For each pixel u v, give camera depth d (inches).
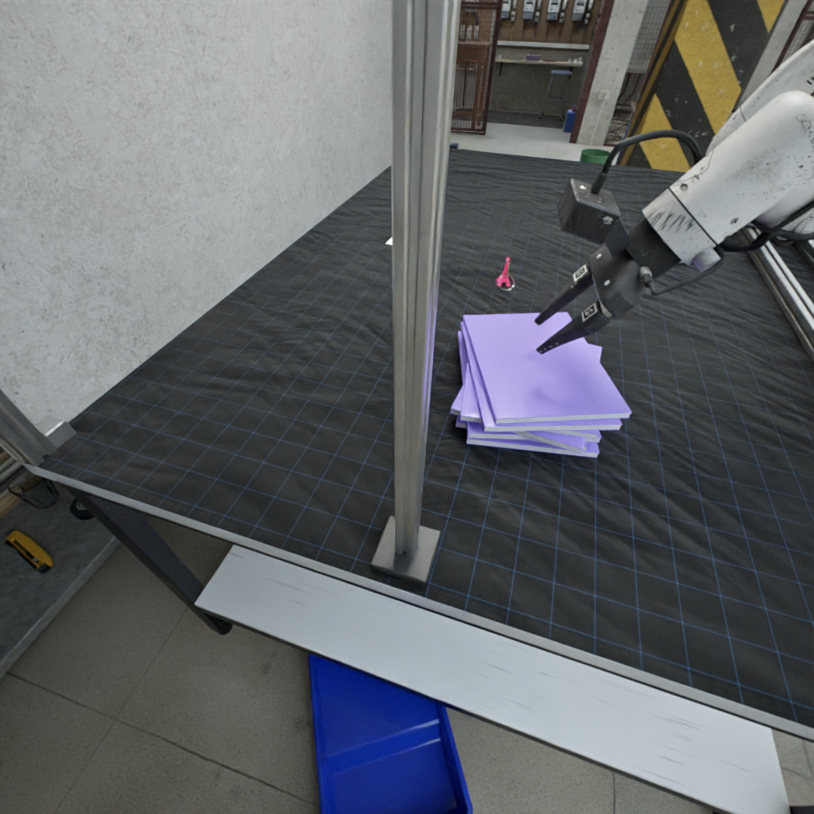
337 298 31.52
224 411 22.85
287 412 22.88
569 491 19.54
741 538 17.98
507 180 52.55
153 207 23.88
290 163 35.14
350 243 38.49
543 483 19.83
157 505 18.62
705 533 18.11
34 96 17.39
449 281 33.70
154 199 23.82
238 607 33.60
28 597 35.03
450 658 31.28
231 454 20.74
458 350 27.16
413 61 5.80
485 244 38.86
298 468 20.20
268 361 26.01
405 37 5.51
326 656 31.69
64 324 20.72
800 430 22.60
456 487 19.58
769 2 51.56
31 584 35.79
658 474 20.33
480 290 32.76
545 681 30.34
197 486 19.37
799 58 14.43
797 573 16.91
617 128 172.68
